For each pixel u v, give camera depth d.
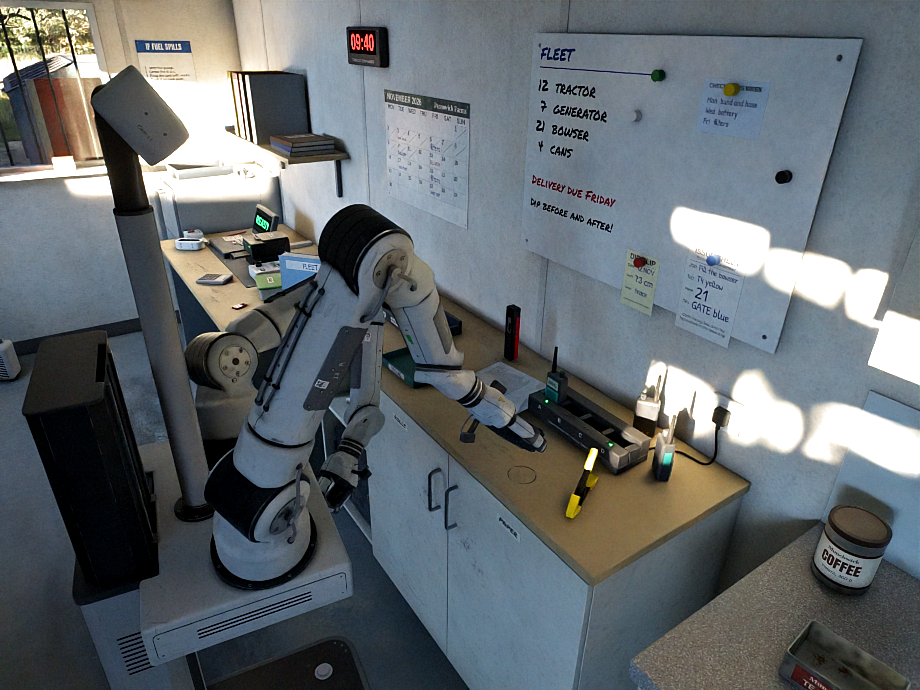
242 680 1.657
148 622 0.919
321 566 1.022
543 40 1.636
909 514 1.175
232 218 3.720
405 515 1.944
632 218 1.533
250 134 3.106
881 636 1.075
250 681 1.655
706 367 1.489
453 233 2.284
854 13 1.056
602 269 1.660
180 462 1.070
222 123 3.933
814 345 1.255
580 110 1.588
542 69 1.665
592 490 1.420
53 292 3.765
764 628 1.085
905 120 1.032
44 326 3.808
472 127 2.031
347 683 1.656
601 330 1.758
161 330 0.958
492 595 1.573
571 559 1.238
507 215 1.990
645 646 1.503
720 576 1.612
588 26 1.534
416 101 2.272
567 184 1.692
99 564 0.967
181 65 3.683
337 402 2.439
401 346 2.051
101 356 1.078
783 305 1.261
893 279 1.106
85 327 3.942
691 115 1.330
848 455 1.245
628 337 1.678
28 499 2.652
